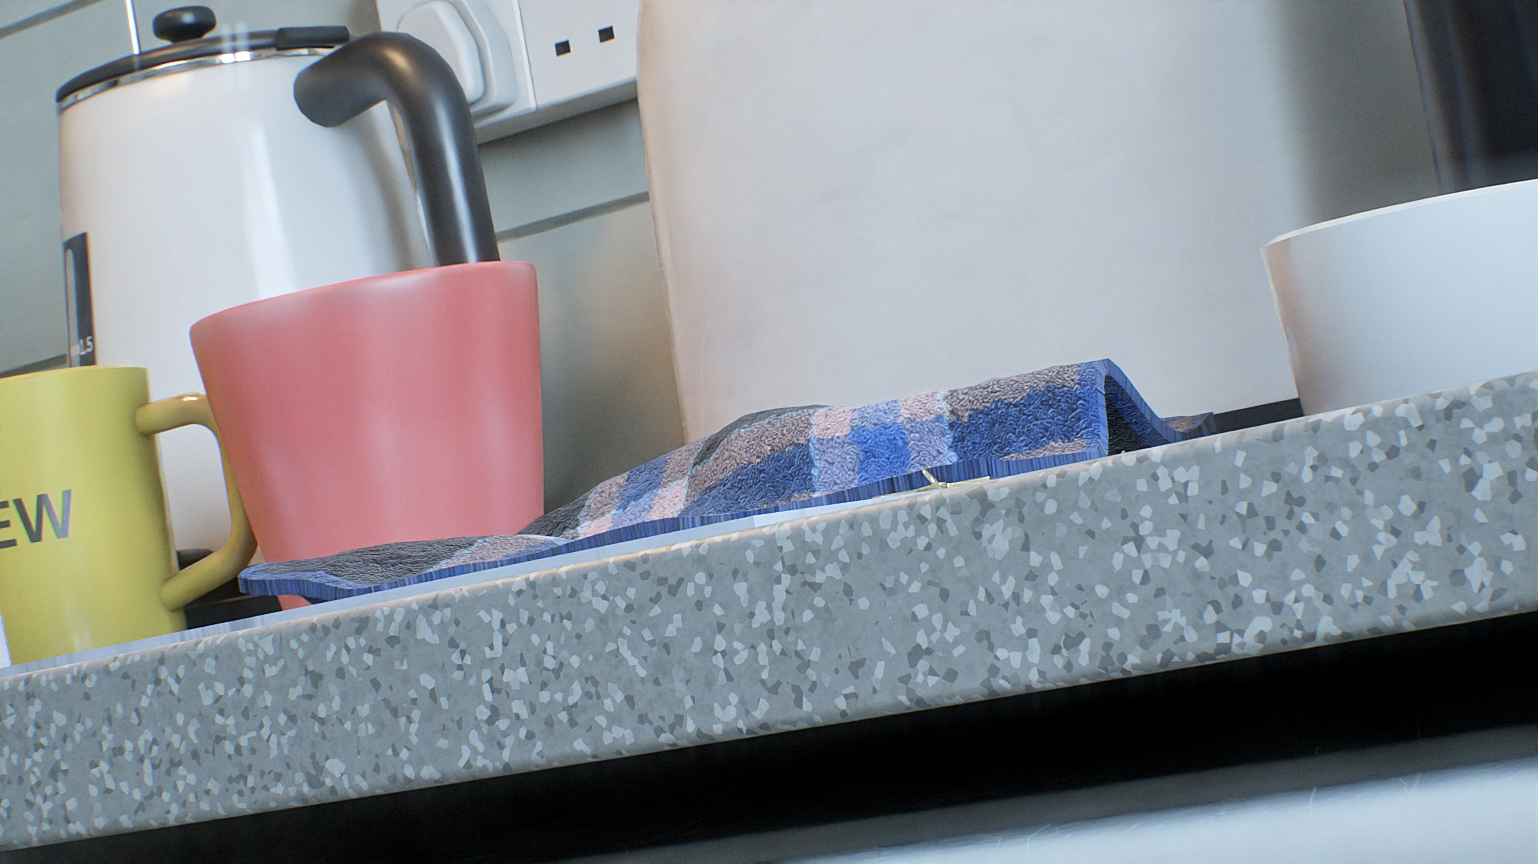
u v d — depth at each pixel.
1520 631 1.146
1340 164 1.046
